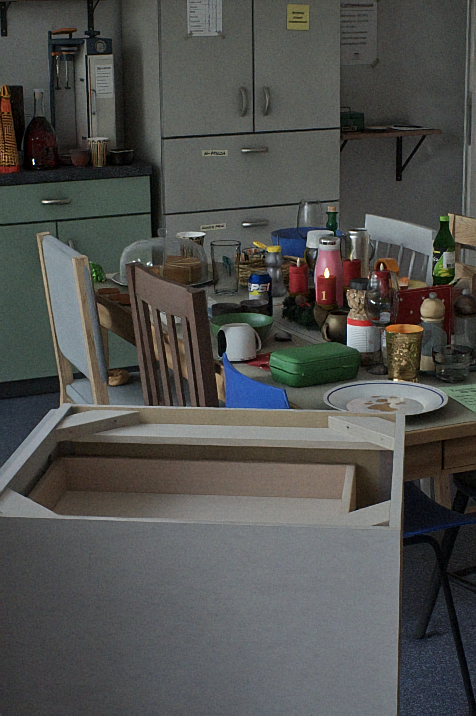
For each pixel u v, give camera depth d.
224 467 2.525
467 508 3.940
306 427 2.532
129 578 2.046
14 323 5.659
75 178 5.618
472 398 3.070
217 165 5.862
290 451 2.547
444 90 6.745
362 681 2.043
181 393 3.500
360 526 1.993
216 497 2.530
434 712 3.265
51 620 2.078
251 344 3.379
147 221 5.792
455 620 3.188
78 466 2.558
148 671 2.080
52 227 5.634
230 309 3.623
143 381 3.721
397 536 1.982
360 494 2.551
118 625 2.067
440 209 6.883
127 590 2.051
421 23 6.616
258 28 5.801
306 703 2.062
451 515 3.178
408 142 6.729
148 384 3.709
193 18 5.677
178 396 3.523
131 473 2.549
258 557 2.014
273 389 2.947
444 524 3.087
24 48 5.889
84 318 3.766
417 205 6.825
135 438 2.498
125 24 5.976
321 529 1.992
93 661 2.087
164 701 2.089
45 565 2.057
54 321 4.139
